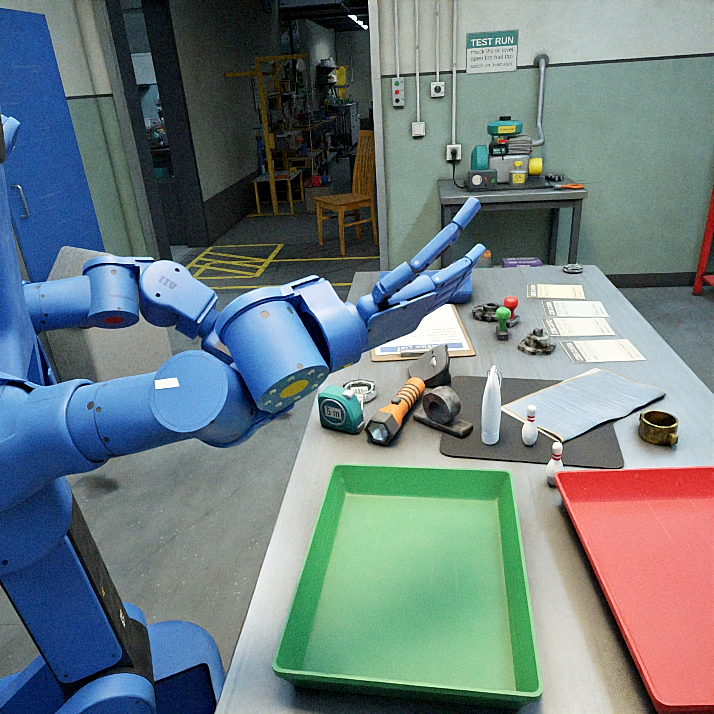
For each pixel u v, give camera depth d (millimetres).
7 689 994
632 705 568
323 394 1024
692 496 822
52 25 3341
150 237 4108
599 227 3840
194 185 5474
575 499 830
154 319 953
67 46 3481
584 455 928
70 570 798
